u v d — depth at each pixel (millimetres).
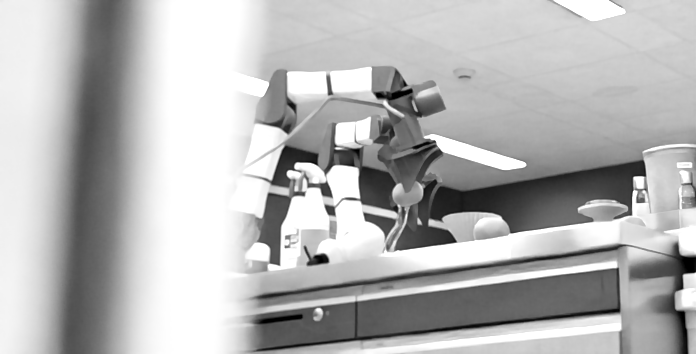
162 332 231
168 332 232
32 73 213
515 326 2036
